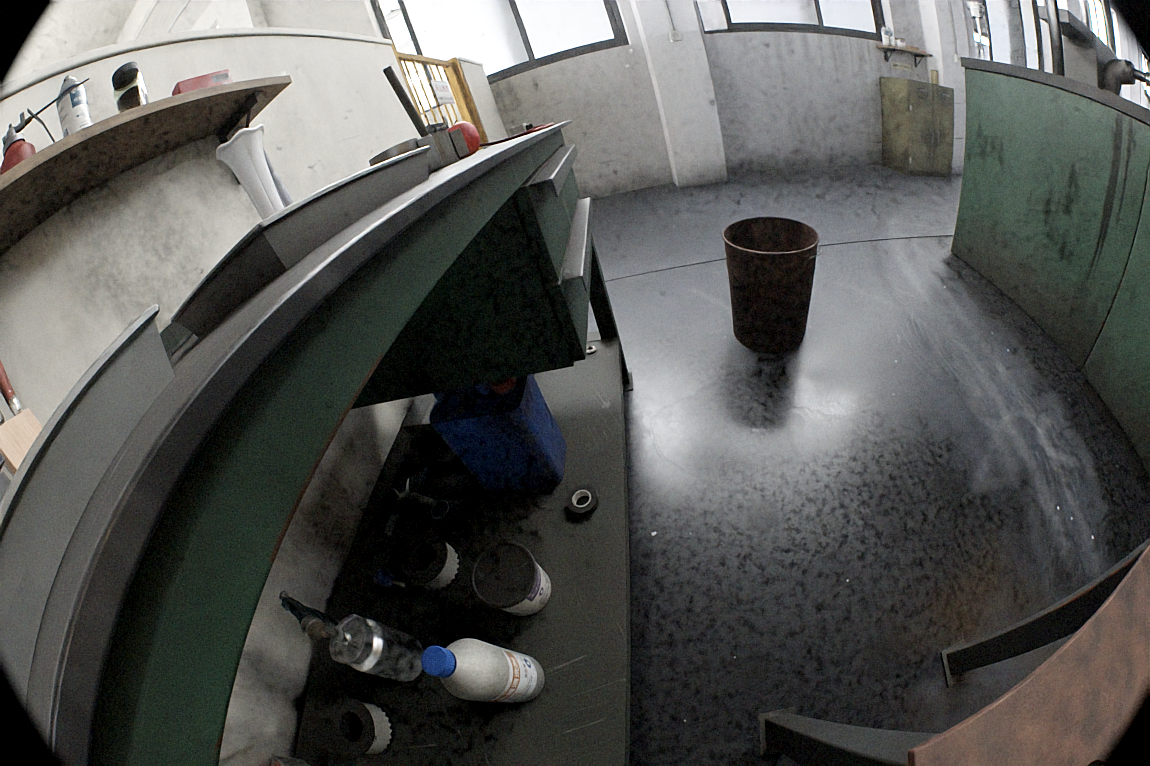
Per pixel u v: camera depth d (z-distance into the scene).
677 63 2.068
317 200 0.132
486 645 0.362
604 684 0.417
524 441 0.623
